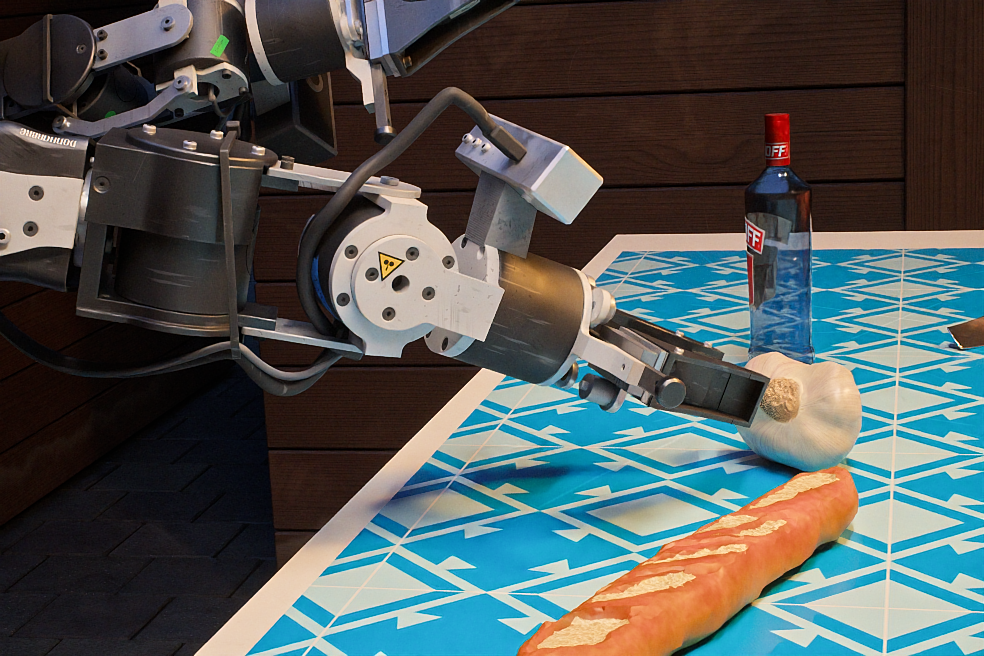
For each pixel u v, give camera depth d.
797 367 0.863
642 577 0.651
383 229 0.722
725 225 2.640
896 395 0.993
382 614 0.699
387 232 0.723
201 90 1.044
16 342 0.779
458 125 2.686
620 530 0.786
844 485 0.755
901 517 0.785
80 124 1.029
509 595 0.713
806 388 0.847
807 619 0.672
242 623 0.699
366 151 2.724
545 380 0.785
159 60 1.027
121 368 0.756
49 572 3.232
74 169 0.704
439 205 2.720
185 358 0.734
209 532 3.415
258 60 1.020
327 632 0.683
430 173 2.711
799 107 2.581
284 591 0.732
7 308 3.475
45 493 3.630
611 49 2.616
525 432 0.955
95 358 3.873
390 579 0.738
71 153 0.704
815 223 2.613
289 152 1.095
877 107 2.559
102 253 0.718
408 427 2.809
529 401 1.021
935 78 2.513
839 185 2.595
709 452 0.900
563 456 0.906
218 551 3.312
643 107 2.625
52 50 1.039
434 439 0.952
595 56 2.623
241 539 3.363
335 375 2.814
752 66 2.581
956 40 2.497
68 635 2.917
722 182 2.628
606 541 0.772
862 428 0.930
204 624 2.936
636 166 2.646
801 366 0.865
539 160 0.734
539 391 1.043
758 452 0.871
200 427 4.200
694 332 1.181
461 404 1.024
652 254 1.490
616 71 2.622
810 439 0.837
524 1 2.626
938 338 1.128
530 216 0.762
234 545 3.330
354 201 0.751
